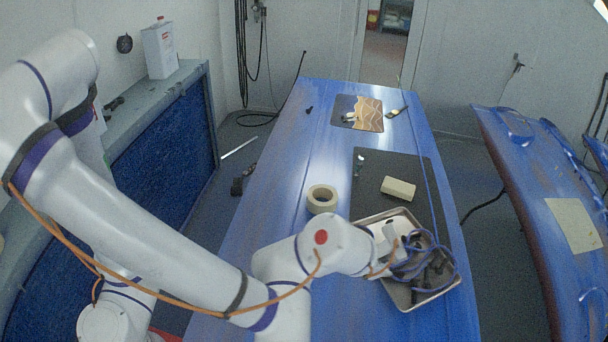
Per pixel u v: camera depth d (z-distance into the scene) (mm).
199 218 1944
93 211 303
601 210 989
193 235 1831
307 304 514
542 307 1352
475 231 1891
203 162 2069
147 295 683
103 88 1253
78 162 313
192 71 1598
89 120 415
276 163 1207
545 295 775
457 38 2216
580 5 1469
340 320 714
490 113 1689
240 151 2535
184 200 1849
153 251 346
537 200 1063
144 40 1375
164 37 1417
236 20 2284
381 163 1221
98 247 316
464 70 2383
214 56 2476
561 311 644
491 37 2114
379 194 1077
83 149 415
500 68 2266
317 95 1705
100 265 289
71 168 295
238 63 2546
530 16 1851
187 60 1755
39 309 693
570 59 1920
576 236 882
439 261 842
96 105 1022
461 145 2743
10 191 244
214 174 2190
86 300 970
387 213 985
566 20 1689
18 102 242
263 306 411
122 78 1382
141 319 633
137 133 1193
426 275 786
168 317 1390
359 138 1368
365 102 1657
